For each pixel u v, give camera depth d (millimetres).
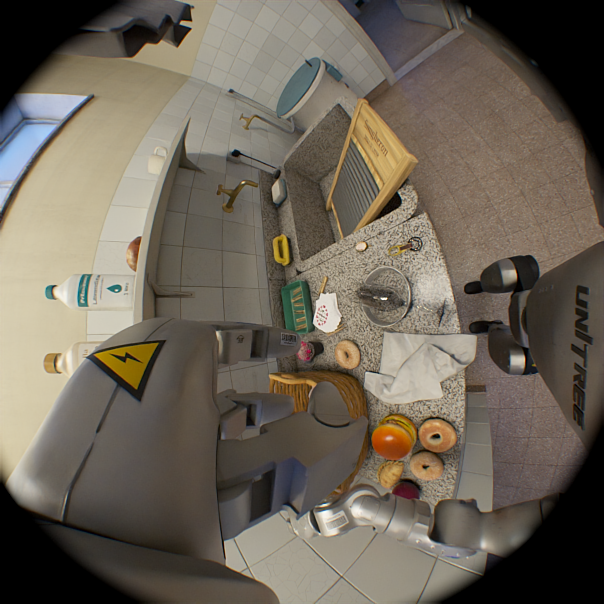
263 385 585
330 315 504
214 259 587
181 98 600
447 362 237
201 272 548
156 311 435
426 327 297
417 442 269
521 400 380
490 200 539
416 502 106
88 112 272
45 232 227
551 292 75
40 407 151
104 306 268
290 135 1204
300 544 183
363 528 198
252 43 527
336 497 151
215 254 593
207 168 639
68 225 280
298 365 653
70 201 281
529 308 136
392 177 308
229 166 718
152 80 477
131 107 410
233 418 88
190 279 520
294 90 750
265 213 744
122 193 403
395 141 259
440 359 251
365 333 423
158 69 501
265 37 493
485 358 597
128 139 413
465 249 708
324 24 401
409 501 113
